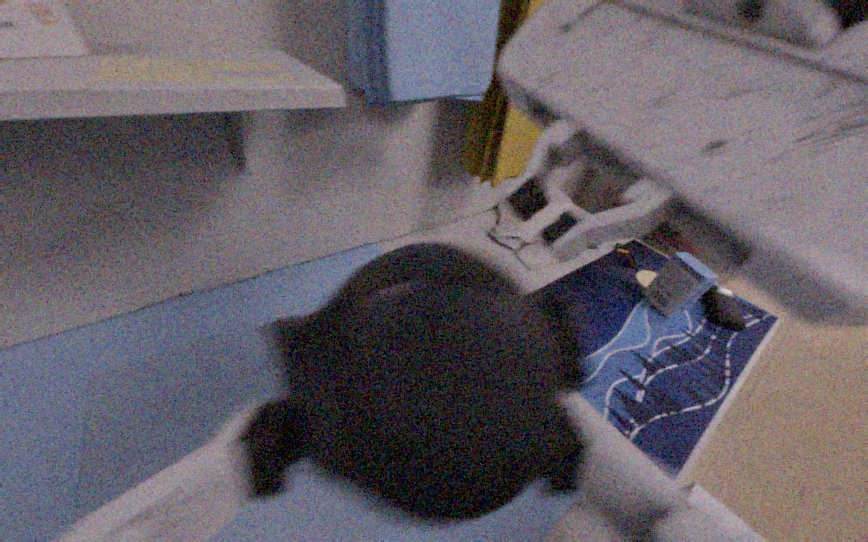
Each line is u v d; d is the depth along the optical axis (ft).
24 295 1.623
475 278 0.186
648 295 2.727
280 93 1.062
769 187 0.323
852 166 0.296
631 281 2.896
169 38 1.376
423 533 1.335
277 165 1.962
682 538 0.173
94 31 1.248
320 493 1.397
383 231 2.844
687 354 2.299
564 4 0.536
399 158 2.463
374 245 2.815
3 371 1.616
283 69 1.260
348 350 0.191
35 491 1.283
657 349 2.299
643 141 0.405
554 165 0.554
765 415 5.413
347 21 1.621
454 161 2.830
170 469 0.207
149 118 1.493
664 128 0.396
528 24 0.566
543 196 0.525
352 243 2.714
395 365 0.185
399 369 0.185
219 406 1.621
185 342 1.870
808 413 5.553
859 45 0.318
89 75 0.890
